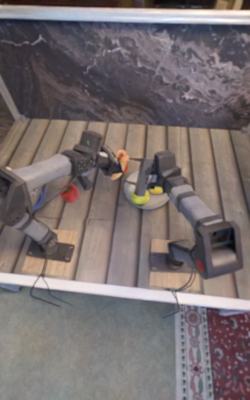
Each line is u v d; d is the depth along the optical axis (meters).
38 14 0.867
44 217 0.962
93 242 0.895
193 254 0.542
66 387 1.202
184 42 0.913
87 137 0.700
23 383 1.215
